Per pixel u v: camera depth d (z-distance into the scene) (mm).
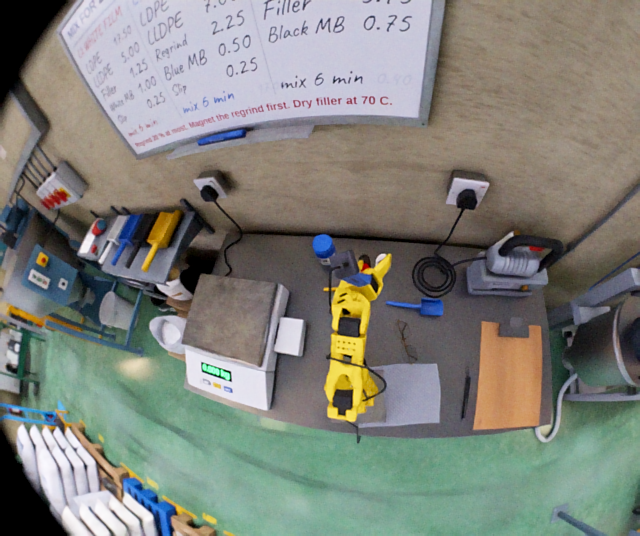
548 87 268
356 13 209
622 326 418
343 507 967
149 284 943
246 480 1002
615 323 441
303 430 1205
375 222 717
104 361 1226
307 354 610
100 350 1267
